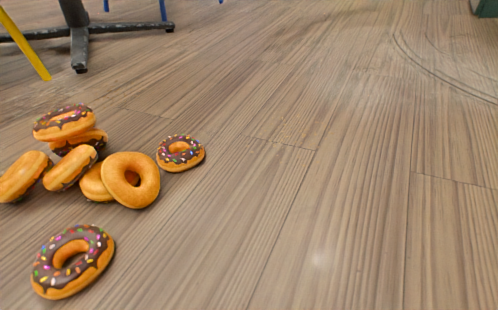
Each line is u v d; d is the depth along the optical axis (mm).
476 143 699
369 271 460
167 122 801
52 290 420
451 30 1310
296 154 682
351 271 460
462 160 654
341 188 596
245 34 1365
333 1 1788
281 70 1050
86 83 993
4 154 706
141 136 752
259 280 451
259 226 527
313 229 520
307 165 652
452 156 665
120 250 498
